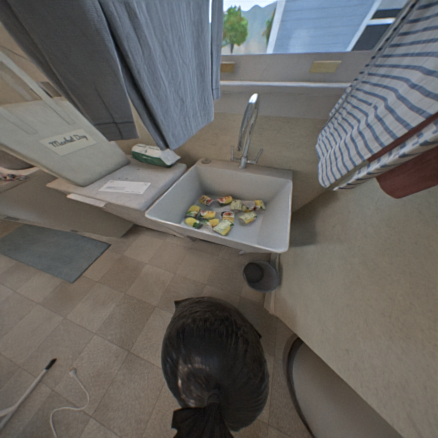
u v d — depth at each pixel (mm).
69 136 477
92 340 804
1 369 732
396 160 103
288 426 608
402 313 288
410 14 193
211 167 687
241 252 974
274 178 629
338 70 360
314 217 758
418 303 273
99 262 1117
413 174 201
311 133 492
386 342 295
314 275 582
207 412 310
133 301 932
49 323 859
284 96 406
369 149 169
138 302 928
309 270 626
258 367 454
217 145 667
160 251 1175
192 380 382
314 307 517
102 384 694
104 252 1175
